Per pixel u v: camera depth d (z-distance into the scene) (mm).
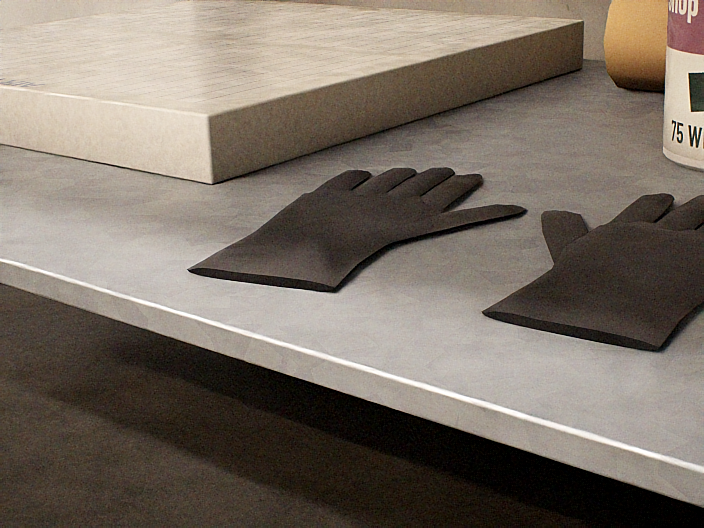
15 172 796
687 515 804
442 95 932
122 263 606
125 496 852
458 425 450
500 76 995
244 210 692
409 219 647
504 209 662
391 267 587
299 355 495
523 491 841
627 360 471
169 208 701
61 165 811
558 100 970
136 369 1066
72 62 948
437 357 480
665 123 767
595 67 1113
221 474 878
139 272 592
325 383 490
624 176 738
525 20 1102
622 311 505
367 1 1354
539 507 820
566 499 829
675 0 732
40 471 891
